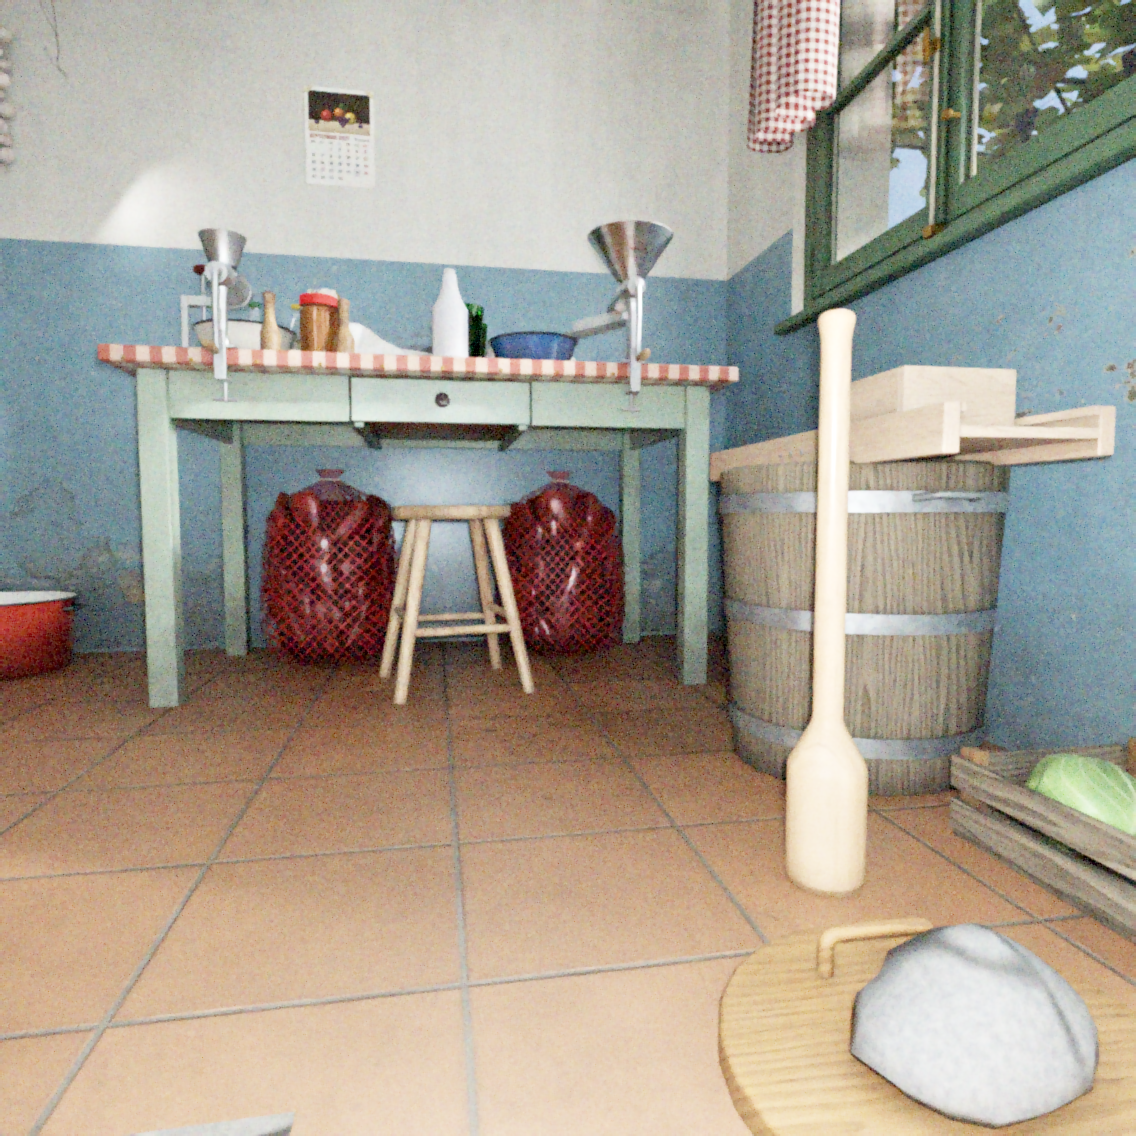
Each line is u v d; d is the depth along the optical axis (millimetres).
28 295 2254
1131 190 1112
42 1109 540
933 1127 493
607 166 2541
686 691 1820
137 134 2278
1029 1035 491
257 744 1401
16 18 2201
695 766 1276
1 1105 544
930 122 1590
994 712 1400
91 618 2345
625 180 2555
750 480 1203
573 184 2524
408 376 1729
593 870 903
